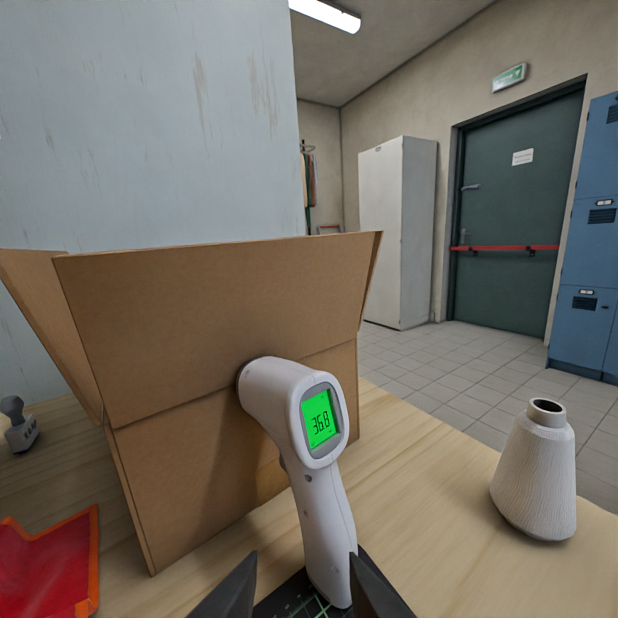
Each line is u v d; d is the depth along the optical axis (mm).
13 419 365
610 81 1826
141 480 198
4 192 560
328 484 176
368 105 3476
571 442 201
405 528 237
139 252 147
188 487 221
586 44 1881
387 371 2241
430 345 2667
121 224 668
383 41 2600
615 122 1557
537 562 207
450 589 195
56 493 301
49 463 346
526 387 1876
